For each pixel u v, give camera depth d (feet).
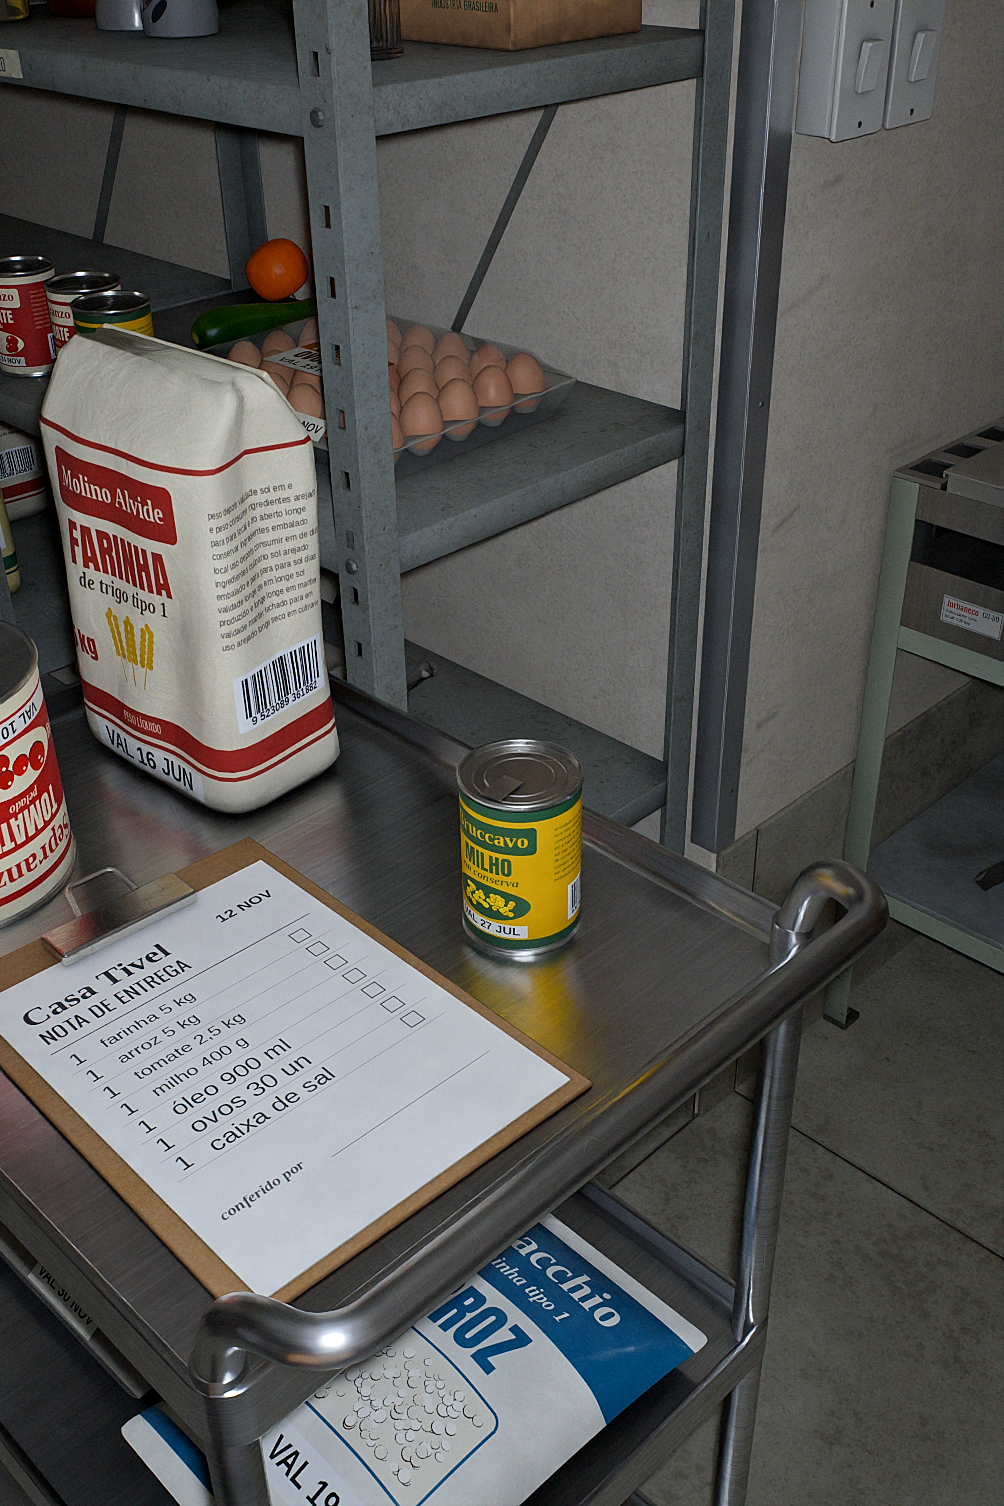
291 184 5.911
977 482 5.248
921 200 5.021
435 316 5.613
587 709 5.867
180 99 3.754
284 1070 2.701
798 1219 5.920
